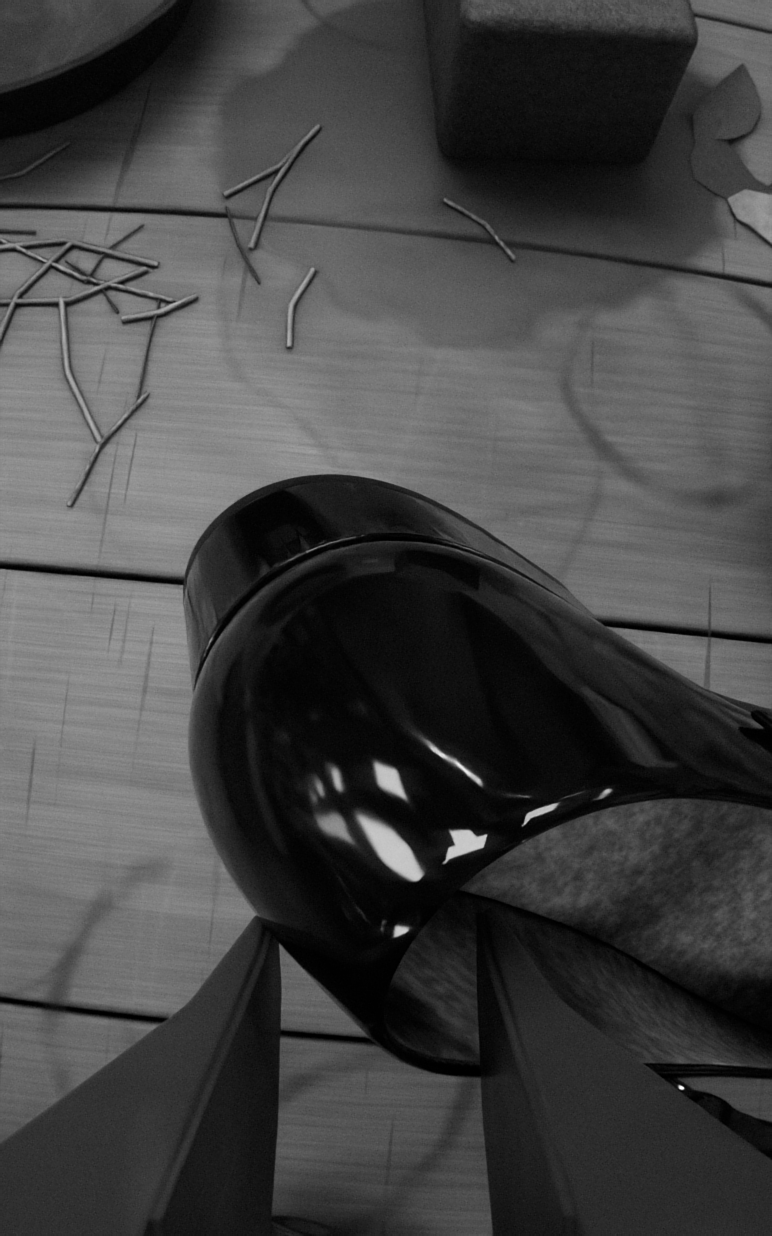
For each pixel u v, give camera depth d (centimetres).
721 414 38.9
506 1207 12.9
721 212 40.7
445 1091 33.6
